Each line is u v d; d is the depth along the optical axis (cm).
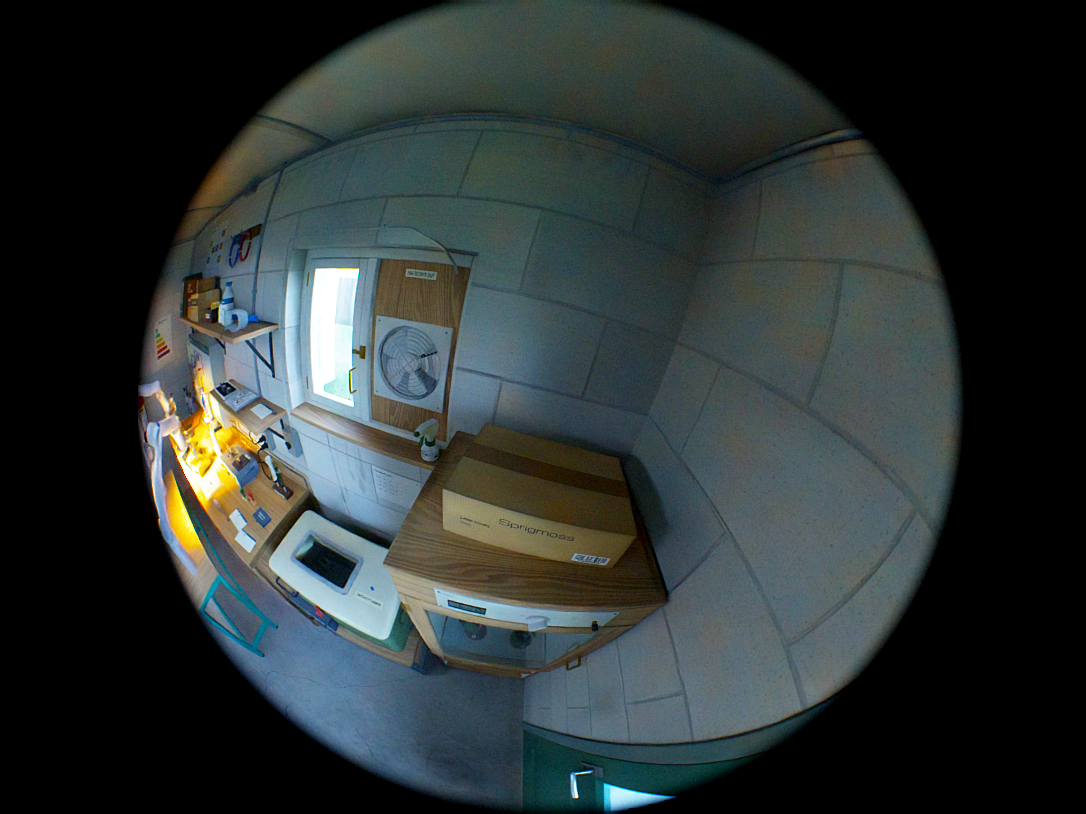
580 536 35.0
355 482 75.3
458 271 59.0
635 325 55.8
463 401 62.8
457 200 43.8
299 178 30.7
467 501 34.2
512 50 11.6
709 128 22.4
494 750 34.9
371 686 48.7
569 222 46.8
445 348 65.9
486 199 44.2
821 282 17.5
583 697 37.4
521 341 57.2
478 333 56.4
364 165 35.6
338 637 66.5
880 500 7.3
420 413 74.6
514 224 46.9
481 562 34.0
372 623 44.9
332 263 52.7
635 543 44.8
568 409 63.8
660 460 53.2
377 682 53.5
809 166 11.7
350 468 72.8
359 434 68.4
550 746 29.0
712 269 44.3
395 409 74.0
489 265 50.4
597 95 23.9
